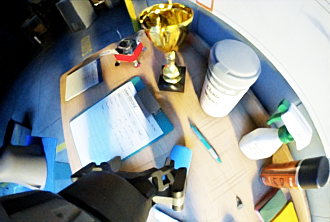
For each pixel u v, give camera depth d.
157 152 0.356
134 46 0.455
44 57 2.166
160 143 0.365
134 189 0.095
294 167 0.161
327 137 0.114
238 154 0.321
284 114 0.147
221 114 0.347
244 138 0.305
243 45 0.215
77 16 1.884
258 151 0.246
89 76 0.494
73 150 0.387
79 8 1.787
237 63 0.199
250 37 0.235
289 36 0.140
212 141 0.347
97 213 0.057
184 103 0.401
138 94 0.415
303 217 0.151
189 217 0.275
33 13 2.048
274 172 0.222
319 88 0.118
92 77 0.489
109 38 1.876
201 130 0.363
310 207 0.148
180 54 0.480
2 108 1.936
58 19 3.198
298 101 0.190
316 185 0.088
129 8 0.679
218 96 0.273
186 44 0.499
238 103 0.378
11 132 1.061
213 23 0.339
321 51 0.087
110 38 1.871
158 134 0.370
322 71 0.100
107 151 0.368
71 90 0.482
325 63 0.088
